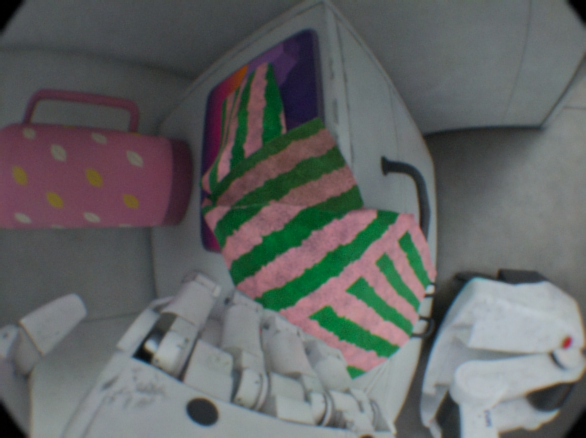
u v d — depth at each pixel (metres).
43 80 0.184
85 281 0.293
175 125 0.332
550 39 0.132
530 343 0.319
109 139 0.194
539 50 0.183
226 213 0.145
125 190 0.209
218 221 0.149
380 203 0.209
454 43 0.298
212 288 0.084
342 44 0.166
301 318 0.133
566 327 0.242
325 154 0.143
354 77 0.179
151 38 0.291
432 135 0.842
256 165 0.152
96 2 0.142
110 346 0.310
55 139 0.137
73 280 0.273
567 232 0.442
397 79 0.485
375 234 0.139
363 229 0.133
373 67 0.234
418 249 0.185
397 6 0.246
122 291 0.354
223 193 0.166
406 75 0.460
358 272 0.136
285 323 0.092
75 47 0.212
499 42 0.236
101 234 0.329
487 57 0.298
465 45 0.291
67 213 0.163
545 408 0.166
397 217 0.148
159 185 0.241
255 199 0.149
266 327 0.091
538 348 0.295
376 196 0.200
